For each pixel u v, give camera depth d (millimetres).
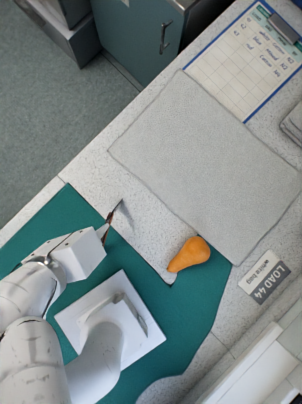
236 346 802
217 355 818
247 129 851
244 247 832
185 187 841
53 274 500
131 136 847
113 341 625
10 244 824
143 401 807
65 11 1350
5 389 340
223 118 852
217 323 823
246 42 871
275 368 715
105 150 848
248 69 866
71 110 1769
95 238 585
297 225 844
